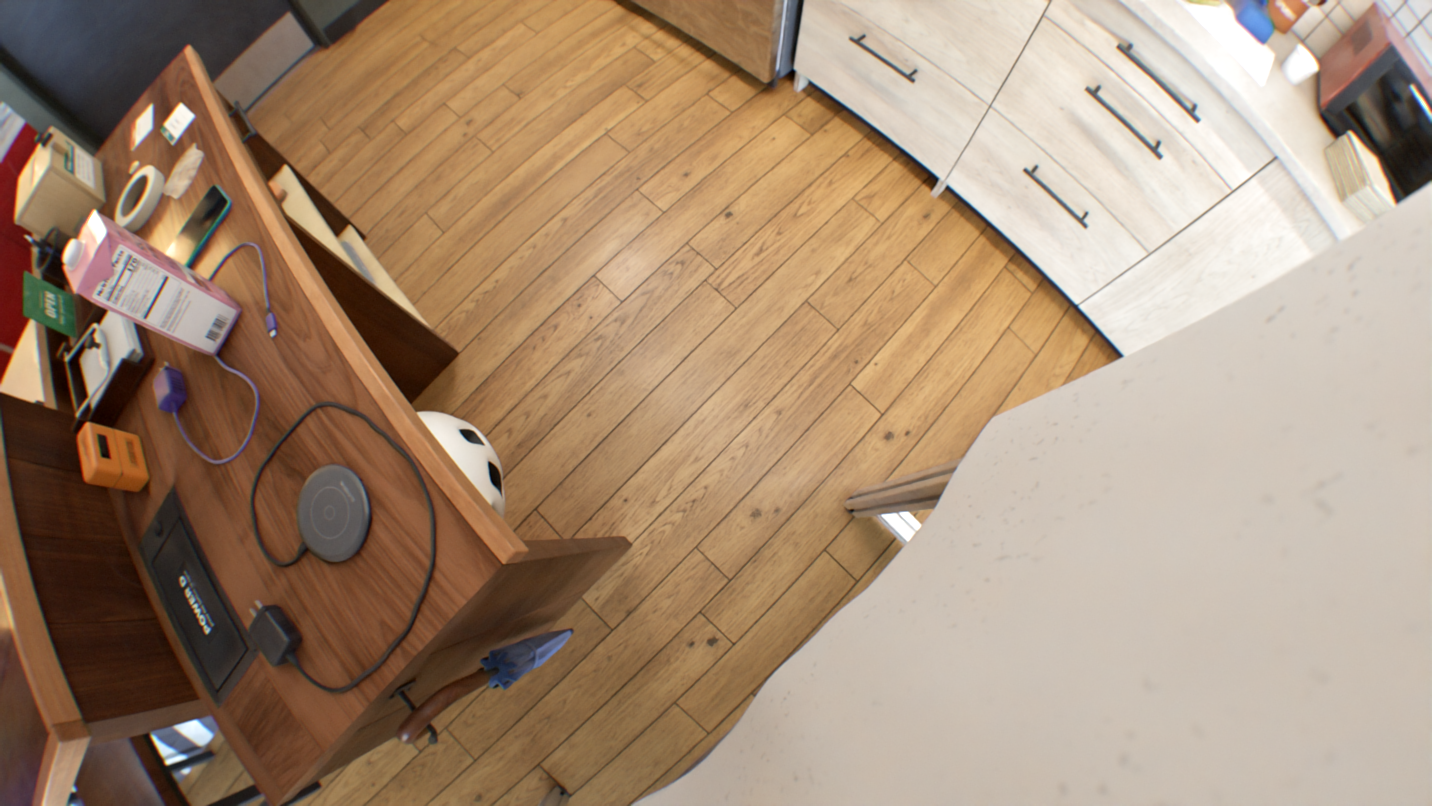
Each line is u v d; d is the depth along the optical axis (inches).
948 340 55.63
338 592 18.09
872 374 54.86
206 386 19.96
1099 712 6.22
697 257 57.72
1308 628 3.77
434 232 58.97
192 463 19.15
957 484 21.81
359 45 67.41
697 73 63.53
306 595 18.02
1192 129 28.28
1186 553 7.09
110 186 23.47
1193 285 37.50
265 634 16.58
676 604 50.23
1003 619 11.15
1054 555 11.30
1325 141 22.09
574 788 46.11
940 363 55.09
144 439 19.40
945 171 53.92
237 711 16.74
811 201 59.19
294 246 21.71
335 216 52.64
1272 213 26.41
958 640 12.02
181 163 23.18
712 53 64.34
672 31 65.40
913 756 9.23
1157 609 6.85
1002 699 8.53
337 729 16.85
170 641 17.25
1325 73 21.85
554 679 48.60
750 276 57.20
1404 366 3.78
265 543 18.44
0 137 29.12
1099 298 48.76
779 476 52.76
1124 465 10.99
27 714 7.99
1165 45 25.42
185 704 16.09
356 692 17.24
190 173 22.96
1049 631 9.21
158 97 25.17
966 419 53.80
